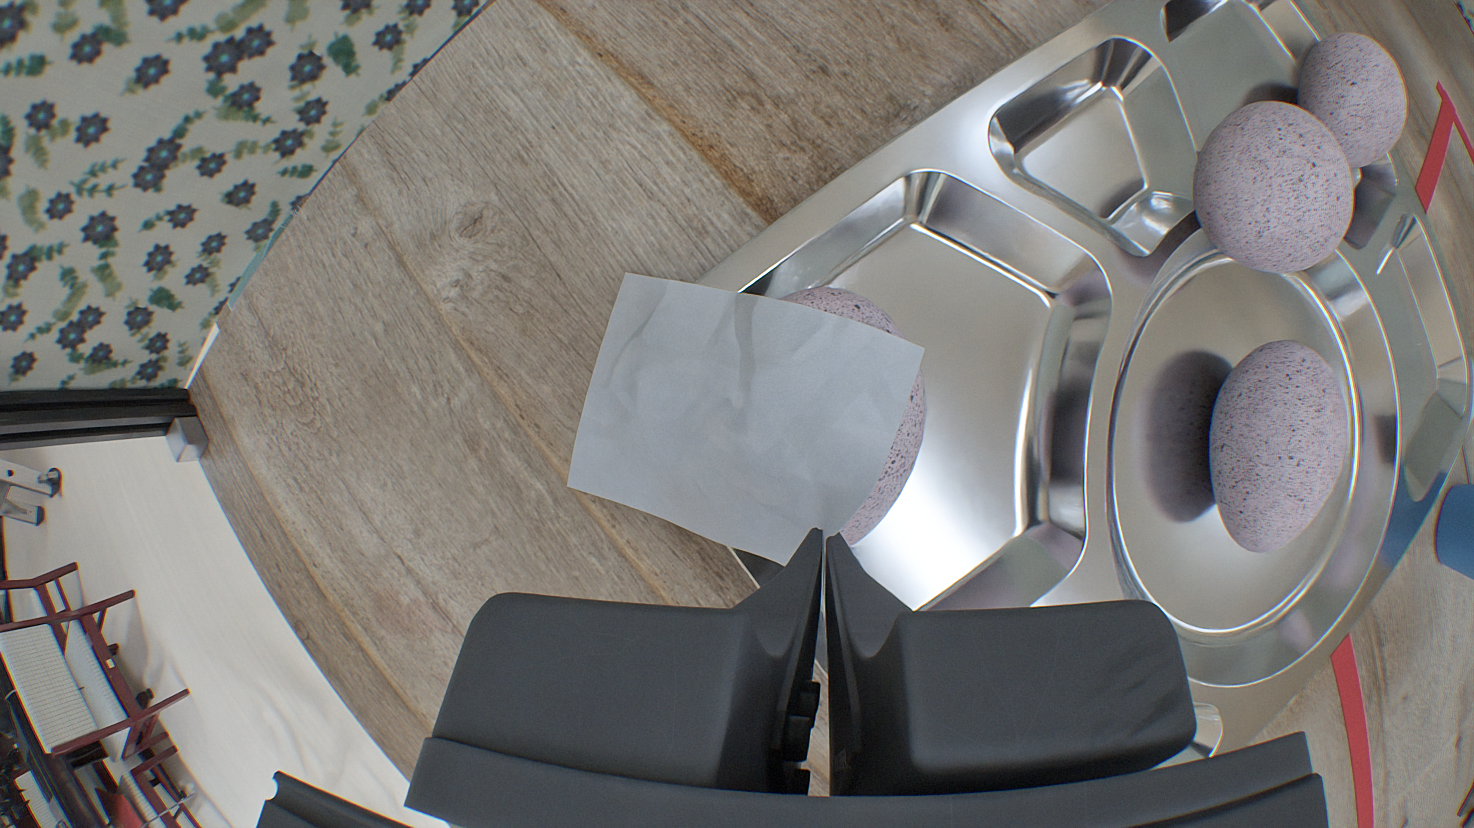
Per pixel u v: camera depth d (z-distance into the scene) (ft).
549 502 0.715
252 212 0.692
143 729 4.890
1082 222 0.532
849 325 0.456
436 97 0.713
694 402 0.552
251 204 0.677
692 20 0.655
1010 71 0.530
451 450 0.732
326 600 0.784
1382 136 0.353
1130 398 0.601
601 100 0.678
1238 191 0.376
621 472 0.675
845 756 0.196
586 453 0.698
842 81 0.634
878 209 0.583
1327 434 0.388
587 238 0.690
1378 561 0.465
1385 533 0.461
